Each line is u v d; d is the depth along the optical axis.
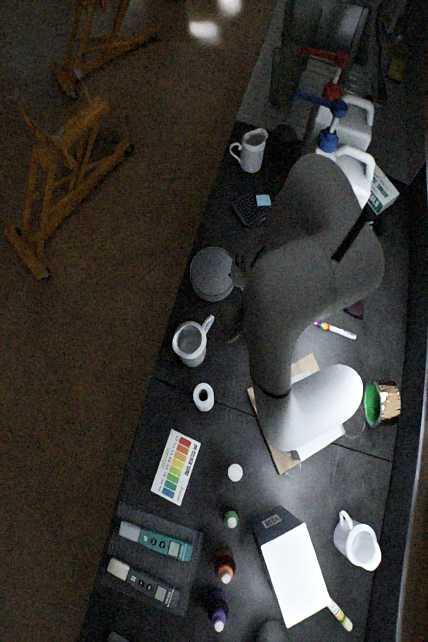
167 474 0.678
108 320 1.729
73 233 1.889
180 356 0.689
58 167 2.051
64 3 2.707
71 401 1.601
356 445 0.698
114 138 2.120
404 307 0.798
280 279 0.302
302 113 1.005
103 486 1.485
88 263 1.828
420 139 0.879
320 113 0.711
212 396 0.655
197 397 0.655
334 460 0.690
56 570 1.356
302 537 0.476
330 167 0.332
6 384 1.615
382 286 0.814
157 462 0.687
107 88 2.295
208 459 0.690
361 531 0.626
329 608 0.583
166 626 0.585
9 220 1.927
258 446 0.699
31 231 1.898
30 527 1.409
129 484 0.671
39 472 1.490
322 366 0.751
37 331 1.706
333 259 0.307
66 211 1.858
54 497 1.458
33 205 1.958
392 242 0.856
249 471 0.684
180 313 0.785
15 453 1.512
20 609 1.301
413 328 0.745
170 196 1.964
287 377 0.353
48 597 1.319
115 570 0.596
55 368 1.648
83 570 1.363
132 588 0.604
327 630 0.583
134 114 2.193
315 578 0.456
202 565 0.625
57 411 1.583
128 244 1.864
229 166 0.918
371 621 0.575
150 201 1.953
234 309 0.789
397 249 0.849
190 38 2.502
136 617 0.589
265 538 0.500
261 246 0.571
